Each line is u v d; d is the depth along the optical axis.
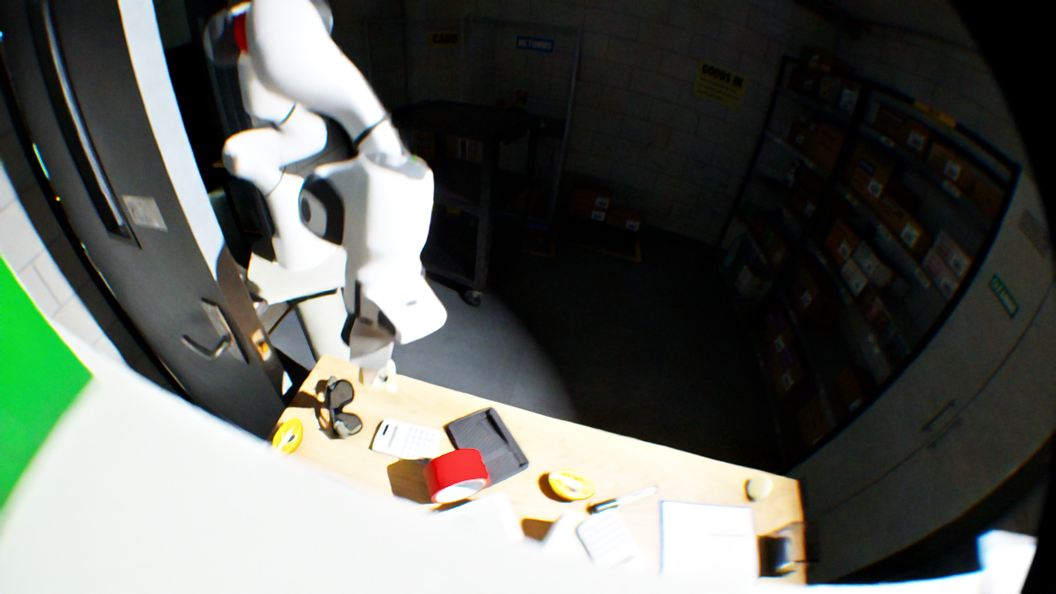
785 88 1.293
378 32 1.947
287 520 0.065
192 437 0.076
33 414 0.064
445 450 0.634
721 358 1.887
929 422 0.404
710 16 1.313
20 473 0.060
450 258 2.214
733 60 1.464
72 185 0.576
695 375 1.812
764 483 0.495
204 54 2.692
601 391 1.773
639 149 2.330
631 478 0.577
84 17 0.201
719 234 2.497
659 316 2.135
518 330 2.068
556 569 0.057
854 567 0.575
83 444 0.073
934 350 0.425
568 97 2.258
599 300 2.235
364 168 0.317
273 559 0.059
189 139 3.216
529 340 2.016
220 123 3.386
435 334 2.062
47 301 0.768
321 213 0.367
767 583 0.403
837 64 0.806
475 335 2.050
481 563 0.059
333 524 0.064
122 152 0.384
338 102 0.414
